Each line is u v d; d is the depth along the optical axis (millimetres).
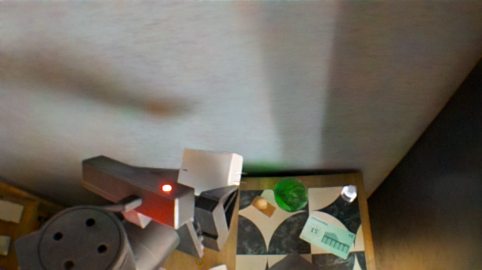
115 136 512
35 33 262
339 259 567
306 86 390
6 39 260
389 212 756
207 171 338
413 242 573
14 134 498
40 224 1162
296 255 566
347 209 634
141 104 413
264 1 262
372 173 763
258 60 338
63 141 531
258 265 562
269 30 296
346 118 476
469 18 282
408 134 545
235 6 265
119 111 428
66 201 1178
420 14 279
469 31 299
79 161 643
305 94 407
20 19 239
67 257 121
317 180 681
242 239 597
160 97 398
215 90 390
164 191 192
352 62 348
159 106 420
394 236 707
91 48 297
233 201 324
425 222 516
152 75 352
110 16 259
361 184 671
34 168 716
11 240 897
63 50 293
